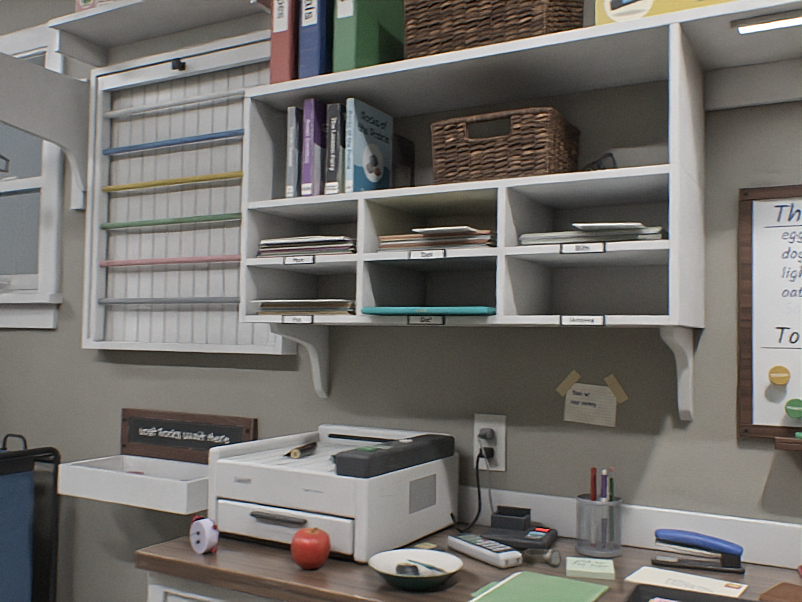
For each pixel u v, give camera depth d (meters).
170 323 2.081
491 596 1.163
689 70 1.311
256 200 1.662
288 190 1.634
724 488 1.415
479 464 1.642
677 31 1.228
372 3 1.587
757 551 1.369
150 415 2.093
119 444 2.171
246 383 1.962
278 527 1.408
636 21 1.260
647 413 1.486
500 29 1.404
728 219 1.431
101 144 2.183
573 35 1.310
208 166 2.040
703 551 1.336
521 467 1.602
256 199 1.662
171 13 1.986
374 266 1.528
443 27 1.457
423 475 1.494
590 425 1.537
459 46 1.440
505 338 1.632
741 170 1.424
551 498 1.553
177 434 2.042
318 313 1.556
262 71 1.966
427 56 1.444
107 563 2.173
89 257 2.176
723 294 1.430
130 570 2.129
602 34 1.286
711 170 1.449
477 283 1.659
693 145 1.342
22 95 2.077
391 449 1.404
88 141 2.259
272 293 1.707
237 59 1.950
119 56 2.214
